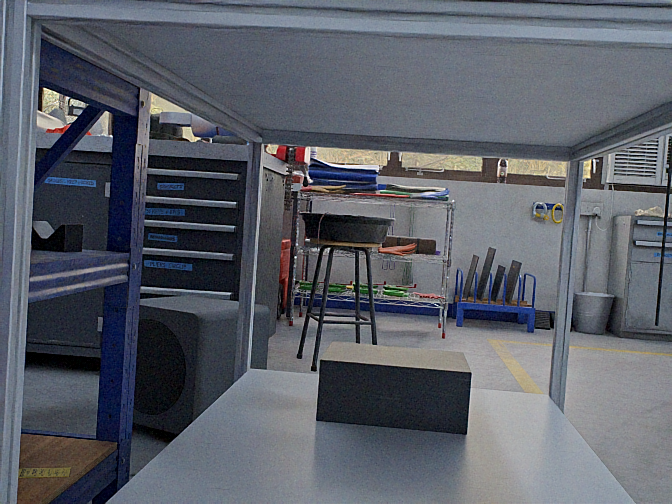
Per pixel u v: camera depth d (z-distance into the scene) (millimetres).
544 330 5267
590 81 1143
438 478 1343
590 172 5644
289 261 5131
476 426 1709
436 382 1635
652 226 5088
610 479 1406
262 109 1697
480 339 4639
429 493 1266
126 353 1664
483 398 1992
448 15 778
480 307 5138
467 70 1121
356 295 3642
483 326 5255
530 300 5591
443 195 4587
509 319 5608
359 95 1413
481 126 1734
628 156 5523
